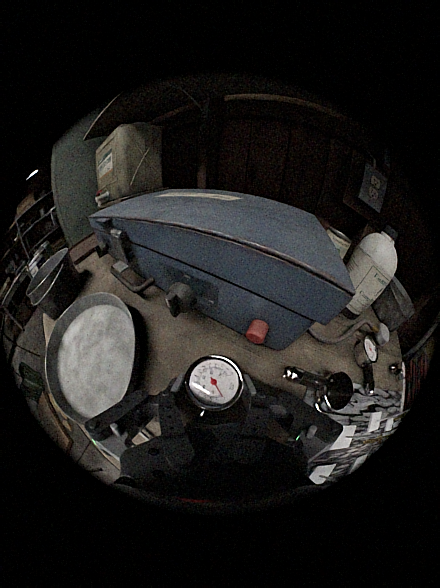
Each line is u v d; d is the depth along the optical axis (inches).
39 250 5.53
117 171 8.82
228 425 1.97
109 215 5.71
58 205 7.63
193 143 12.77
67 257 5.70
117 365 4.67
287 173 11.78
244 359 5.73
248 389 3.49
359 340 6.04
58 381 2.37
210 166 13.73
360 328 6.76
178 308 5.34
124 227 5.36
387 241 3.28
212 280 4.62
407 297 4.45
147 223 4.29
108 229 6.69
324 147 5.94
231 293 4.54
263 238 3.14
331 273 2.42
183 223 3.59
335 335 6.52
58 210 8.21
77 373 3.55
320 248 3.35
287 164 10.80
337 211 11.37
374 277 4.66
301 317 3.55
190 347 5.97
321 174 9.28
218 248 3.51
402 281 7.59
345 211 10.56
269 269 3.12
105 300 6.43
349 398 2.65
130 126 4.30
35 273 4.06
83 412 2.18
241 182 15.75
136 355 4.52
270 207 7.02
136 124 4.59
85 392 3.08
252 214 4.88
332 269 2.56
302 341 6.36
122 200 11.41
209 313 6.20
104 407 3.01
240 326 5.59
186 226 3.55
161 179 14.86
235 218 4.18
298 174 11.10
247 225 3.74
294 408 2.15
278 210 6.70
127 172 9.63
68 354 4.00
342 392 3.02
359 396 3.21
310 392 4.29
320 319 3.10
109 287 8.12
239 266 3.55
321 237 4.30
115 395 3.64
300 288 2.94
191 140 12.34
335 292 2.41
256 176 14.09
